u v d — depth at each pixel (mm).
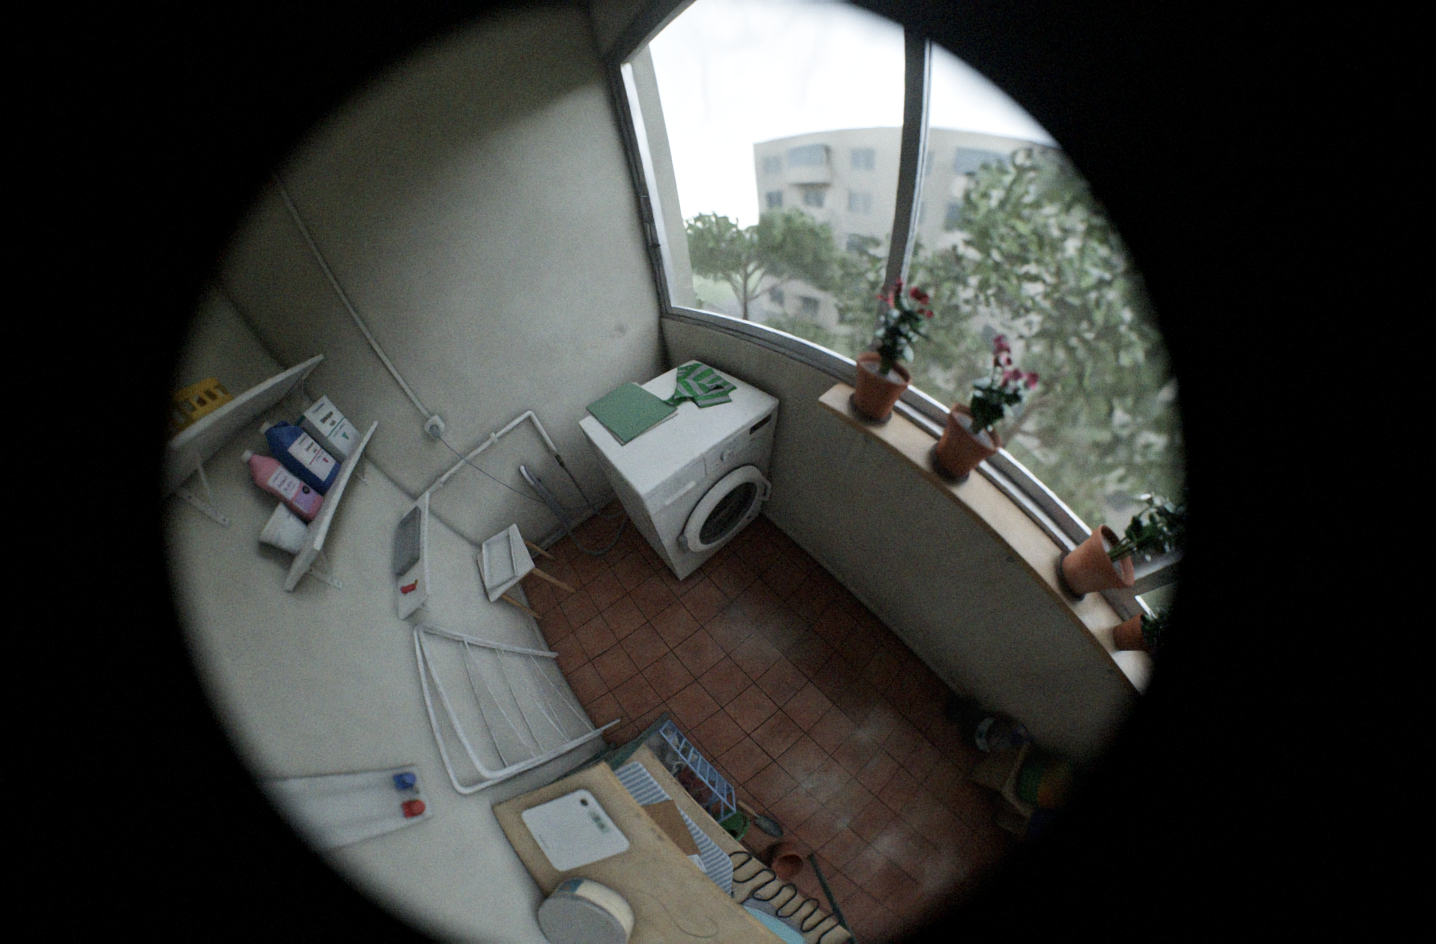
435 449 833
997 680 382
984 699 440
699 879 145
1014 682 305
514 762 426
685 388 951
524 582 1488
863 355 497
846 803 483
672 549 1045
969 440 304
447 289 531
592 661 1171
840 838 363
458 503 1040
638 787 425
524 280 693
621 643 1221
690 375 990
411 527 661
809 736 768
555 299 819
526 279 695
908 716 657
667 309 1115
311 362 254
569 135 356
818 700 870
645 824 244
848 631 1038
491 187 378
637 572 1458
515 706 649
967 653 528
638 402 957
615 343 1120
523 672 861
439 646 543
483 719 478
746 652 1103
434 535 888
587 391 1193
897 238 271
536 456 1220
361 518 481
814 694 894
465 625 742
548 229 604
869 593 1017
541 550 1438
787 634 1113
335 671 178
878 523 793
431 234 370
